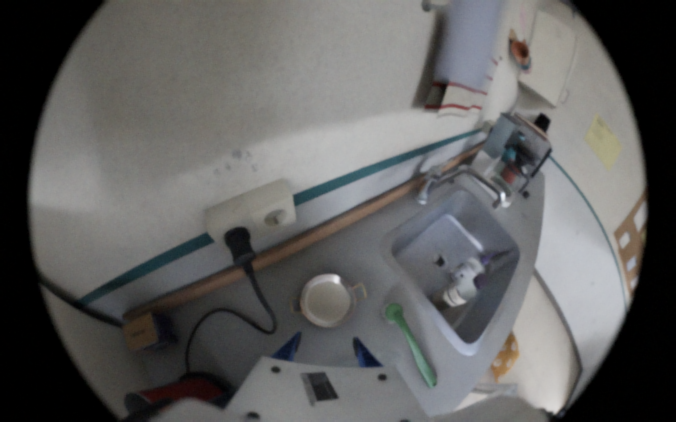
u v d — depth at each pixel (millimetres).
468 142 735
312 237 436
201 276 318
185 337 258
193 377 182
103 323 117
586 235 609
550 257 1051
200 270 304
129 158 112
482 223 623
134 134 103
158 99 103
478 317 395
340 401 62
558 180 870
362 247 469
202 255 282
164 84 98
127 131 95
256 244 359
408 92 293
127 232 150
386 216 540
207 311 315
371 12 148
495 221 568
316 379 81
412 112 343
